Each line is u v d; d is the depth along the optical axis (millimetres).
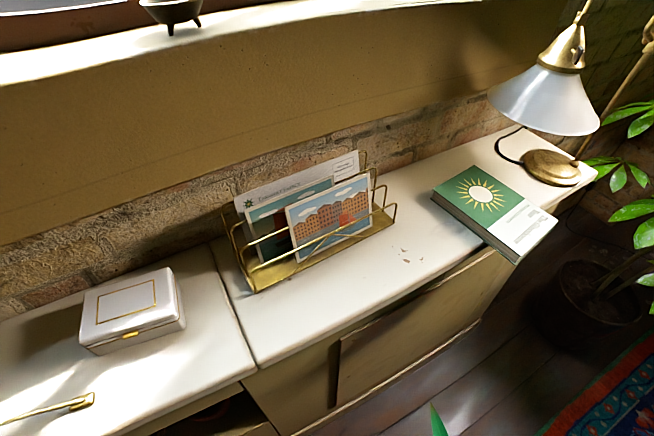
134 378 393
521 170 684
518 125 823
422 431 1044
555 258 1544
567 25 675
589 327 1064
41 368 401
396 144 647
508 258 514
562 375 1144
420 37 497
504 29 574
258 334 440
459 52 558
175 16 349
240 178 521
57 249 431
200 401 490
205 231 553
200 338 436
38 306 476
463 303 875
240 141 468
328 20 411
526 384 1130
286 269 505
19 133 318
